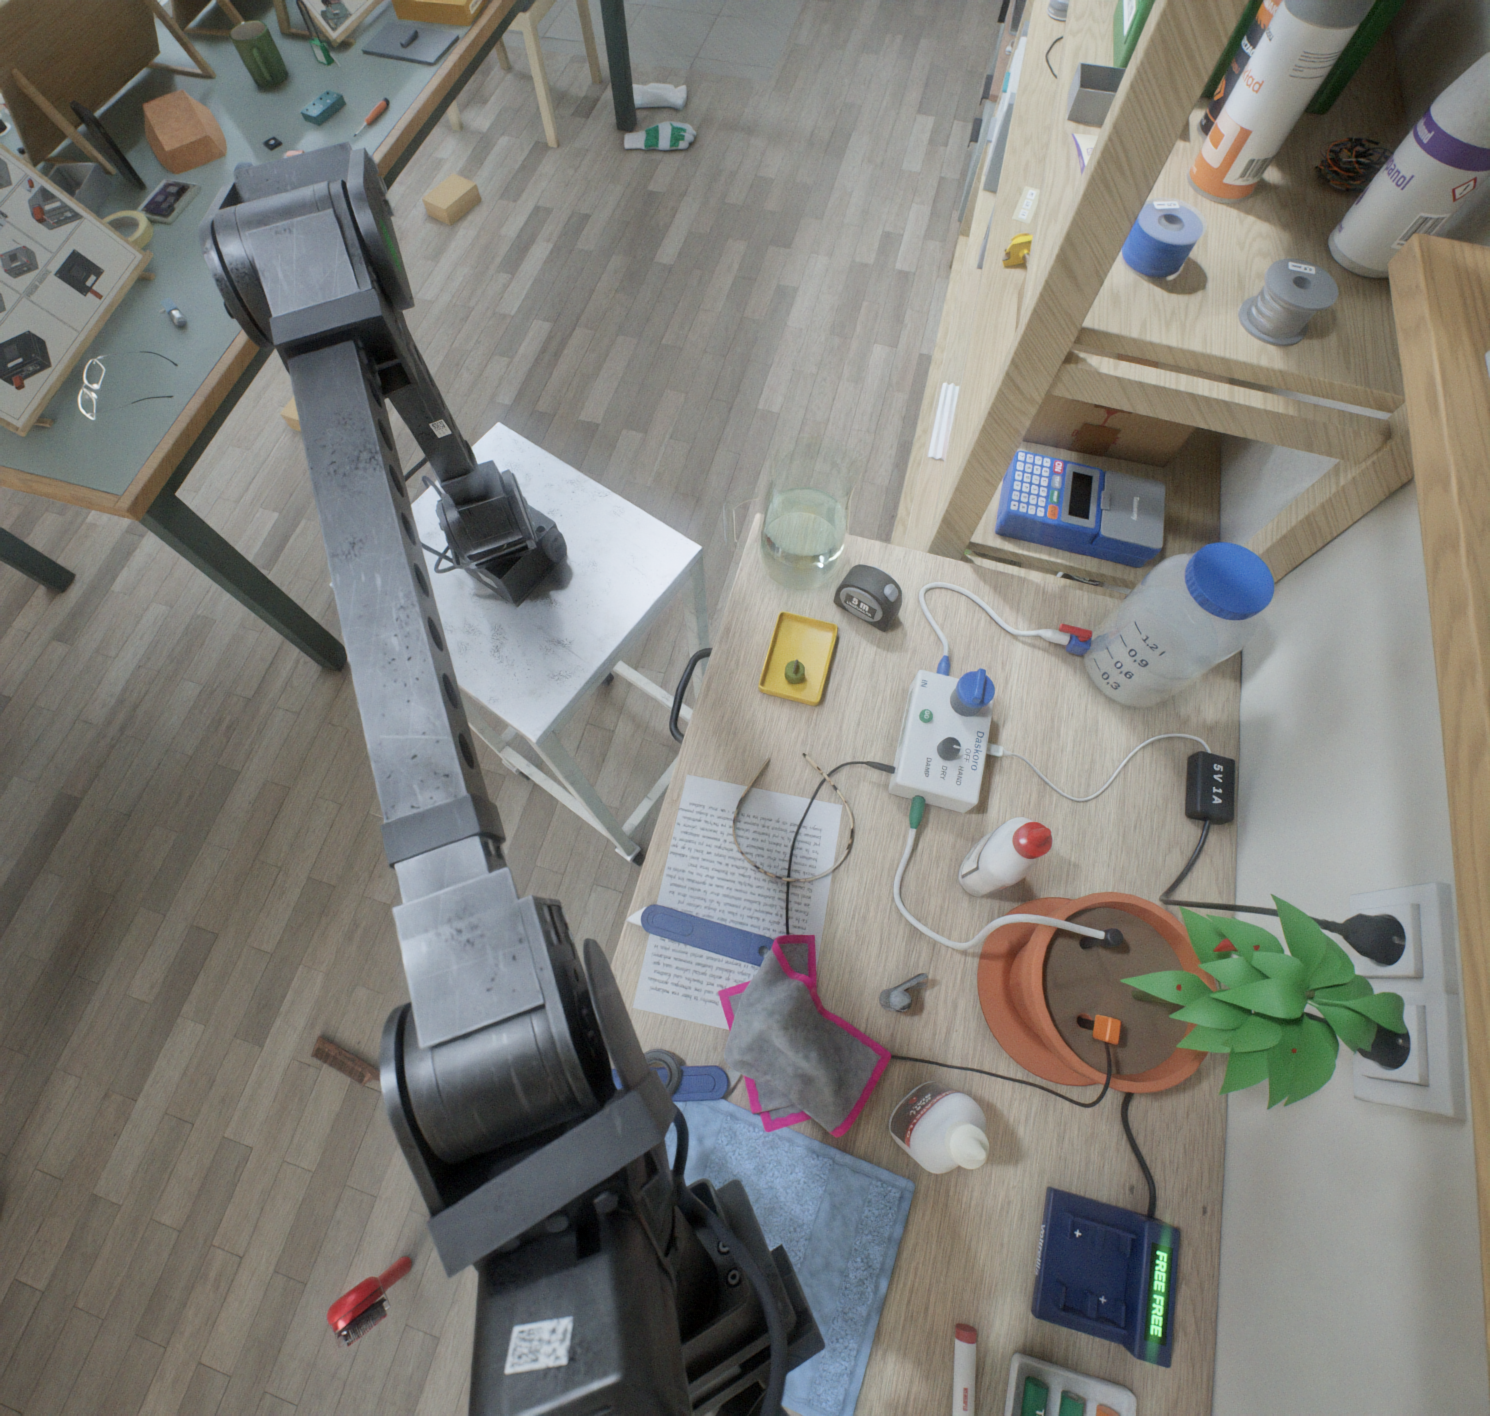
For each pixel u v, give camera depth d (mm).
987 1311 600
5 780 1730
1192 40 406
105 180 1426
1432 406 364
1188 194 693
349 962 1563
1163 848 747
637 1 3011
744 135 2634
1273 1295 548
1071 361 636
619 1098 238
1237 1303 581
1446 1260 429
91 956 1571
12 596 1931
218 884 1629
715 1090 656
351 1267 1348
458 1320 1315
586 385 2173
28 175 1190
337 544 304
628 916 732
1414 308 394
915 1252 618
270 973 1555
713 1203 351
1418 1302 439
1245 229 673
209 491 2052
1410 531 617
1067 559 927
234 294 345
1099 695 813
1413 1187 463
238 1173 1410
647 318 2276
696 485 2026
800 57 2828
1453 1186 438
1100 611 854
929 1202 632
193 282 1327
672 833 763
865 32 2893
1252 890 709
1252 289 642
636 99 2704
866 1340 591
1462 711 305
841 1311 599
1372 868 569
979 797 772
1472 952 273
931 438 1454
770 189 2511
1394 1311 452
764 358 2203
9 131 1532
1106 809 764
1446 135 544
